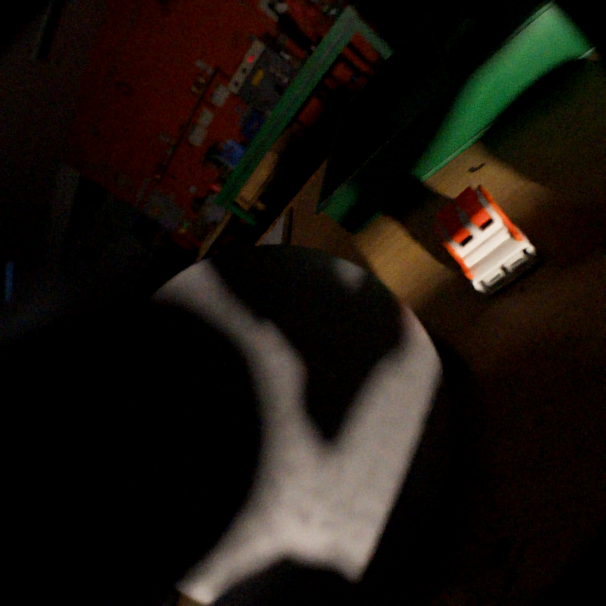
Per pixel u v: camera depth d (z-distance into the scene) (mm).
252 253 145
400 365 126
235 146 2276
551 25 139
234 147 2288
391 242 226
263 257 144
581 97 141
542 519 85
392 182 233
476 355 132
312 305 134
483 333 134
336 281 141
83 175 4975
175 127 4219
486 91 175
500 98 176
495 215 128
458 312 151
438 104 187
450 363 141
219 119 4105
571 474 85
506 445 105
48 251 6000
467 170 194
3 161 3184
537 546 82
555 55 150
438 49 227
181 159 4526
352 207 257
